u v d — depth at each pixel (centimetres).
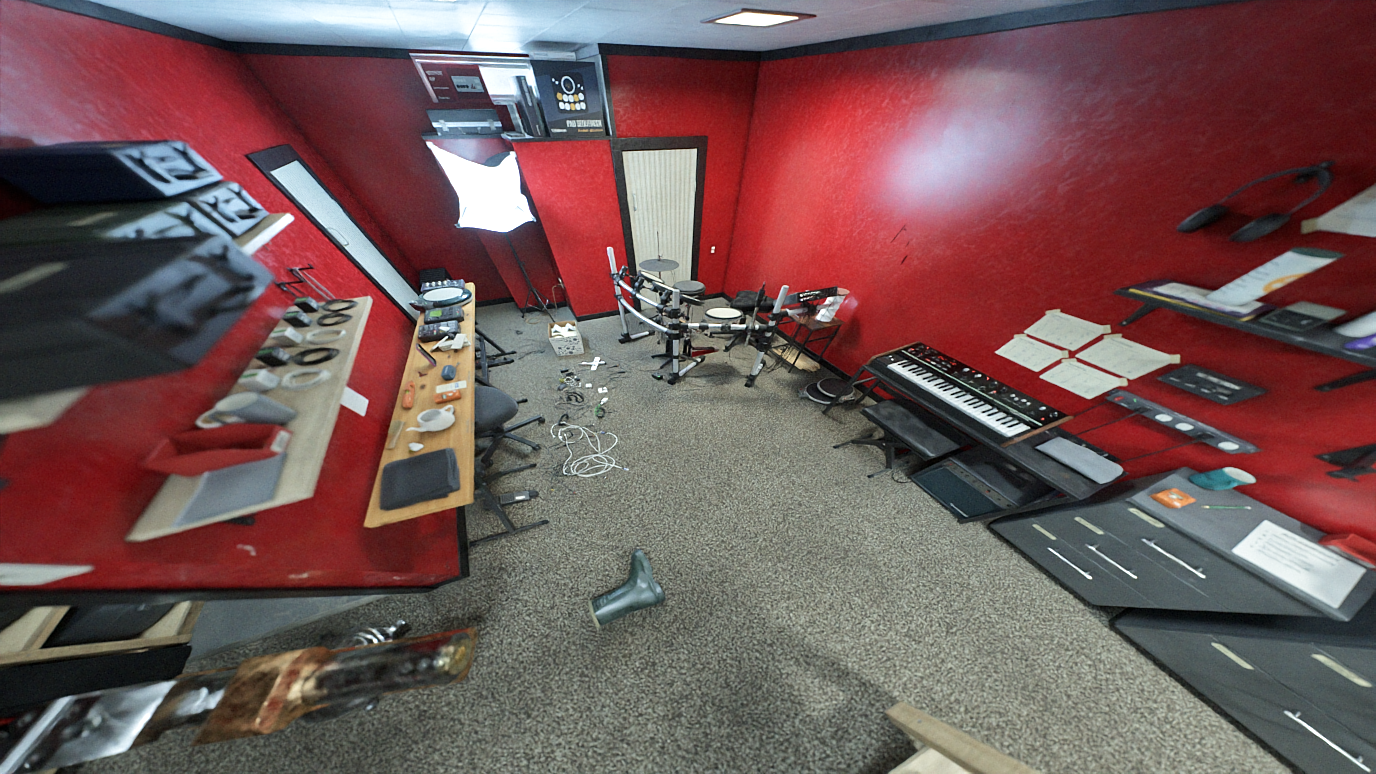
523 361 271.5
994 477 150.4
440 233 275.1
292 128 193.3
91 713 79.3
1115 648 129.4
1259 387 100.8
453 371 155.8
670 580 147.3
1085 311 126.4
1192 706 117.0
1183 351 110.6
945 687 120.6
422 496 107.5
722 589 144.7
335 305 122.5
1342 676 88.2
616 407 230.9
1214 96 88.2
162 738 110.3
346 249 182.6
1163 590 114.5
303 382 88.9
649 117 203.6
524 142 192.6
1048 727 112.9
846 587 145.4
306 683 94.4
